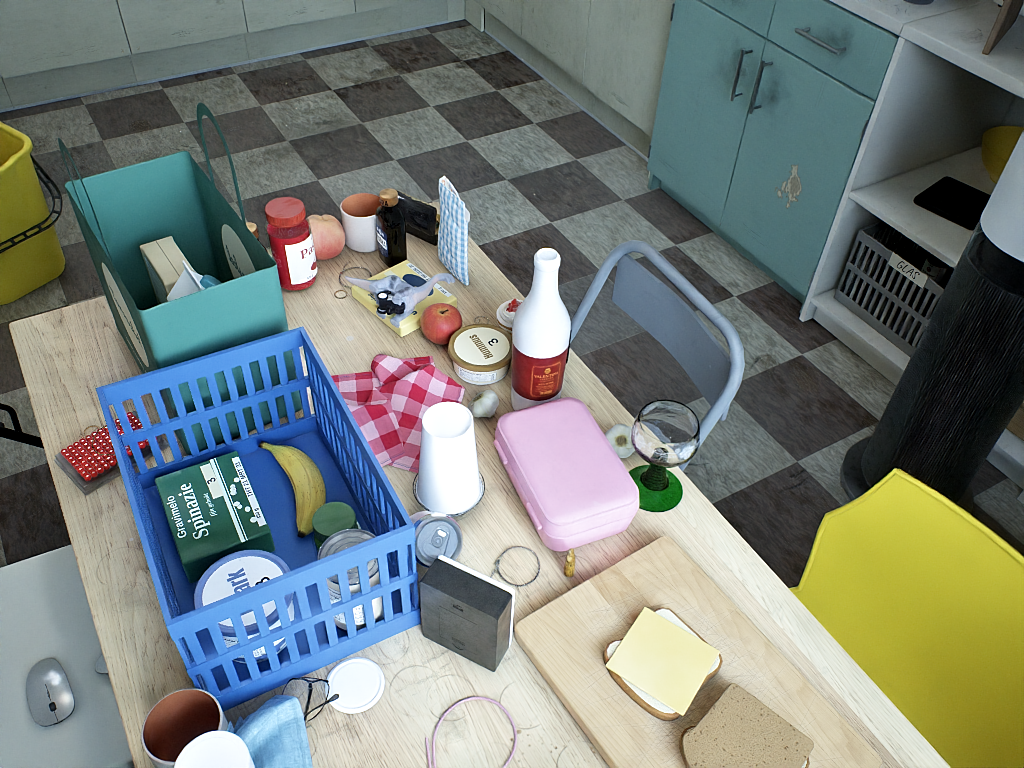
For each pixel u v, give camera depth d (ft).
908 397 6.555
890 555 4.274
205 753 2.629
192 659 3.275
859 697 3.429
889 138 7.567
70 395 4.401
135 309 3.639
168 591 3.233
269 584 2.937
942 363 6.150
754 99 8.236
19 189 8.102
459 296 5.045
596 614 3.559
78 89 11.449
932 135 7.878
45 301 8.672
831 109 7.654
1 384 7.869
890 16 6.876
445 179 4.909
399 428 4.265
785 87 8.020
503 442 4.016
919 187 7.859
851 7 7.142
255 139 10.932
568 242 9.656
